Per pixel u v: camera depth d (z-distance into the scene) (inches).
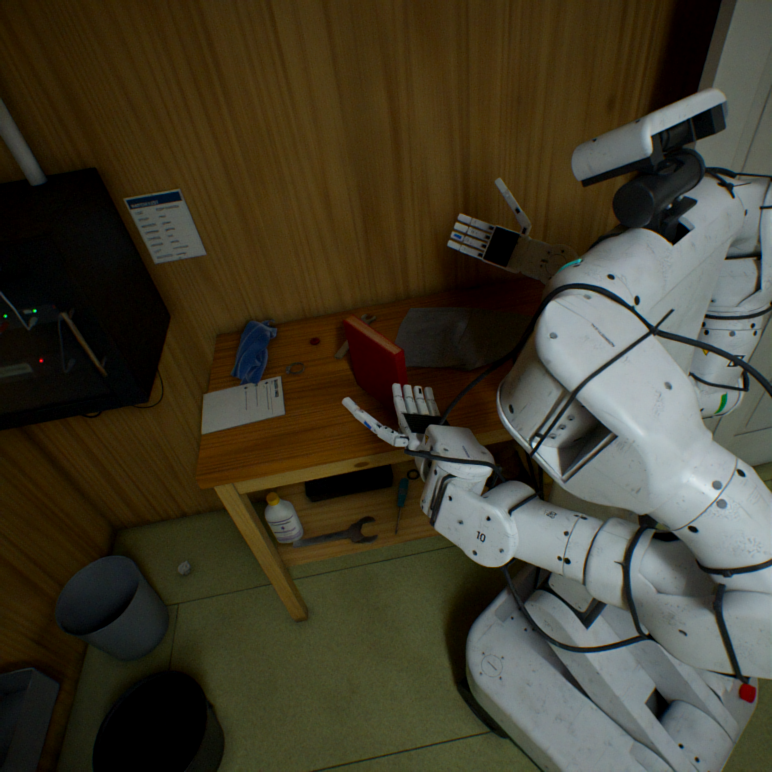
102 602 70.75
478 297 61.60
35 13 39.79
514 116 50.68
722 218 23.49
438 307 60.77
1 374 49.39
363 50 44.92
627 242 21.49
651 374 16.90
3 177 47.05
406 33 44.58
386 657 65.95
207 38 42.57
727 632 17.38
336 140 49.52
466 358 53.75
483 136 51.50
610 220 60.31
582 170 21.80
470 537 24.67
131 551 81.40
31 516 65.36
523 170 54.53
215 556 79.11
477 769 56.63
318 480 71.38
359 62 45.47
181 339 61.81
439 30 44.83
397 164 51.99
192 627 71.55
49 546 67.60
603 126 52.76
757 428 72.99
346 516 66.91
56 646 65.30
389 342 44.27
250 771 58.81
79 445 70.64
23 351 49.55
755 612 16.39
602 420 16.42
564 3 44.97
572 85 49.61
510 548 23.37
